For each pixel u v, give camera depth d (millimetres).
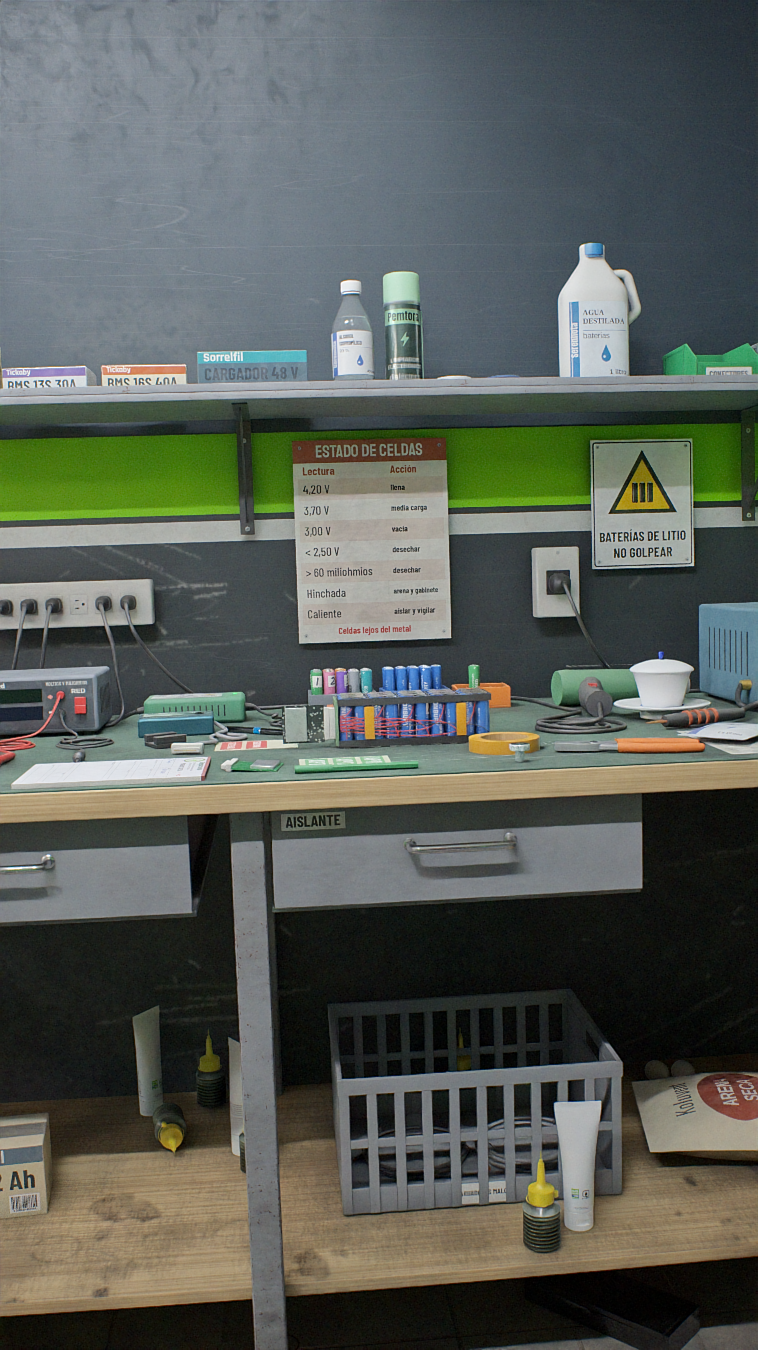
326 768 1392
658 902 2163
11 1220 1669
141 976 2094
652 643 2119
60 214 1968
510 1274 1528
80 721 1774
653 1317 1659
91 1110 2014
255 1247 1448
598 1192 1686
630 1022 2179
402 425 2048
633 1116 1932
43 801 1338
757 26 2038
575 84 2021
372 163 2004
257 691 2067
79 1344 1697
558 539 2088
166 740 1625
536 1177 1673
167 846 1395
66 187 1965
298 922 2110
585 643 2109
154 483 2020
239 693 1911
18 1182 1673
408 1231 1616
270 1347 1462
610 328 1896
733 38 2036
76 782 1354
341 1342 1690
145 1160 1836
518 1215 1647
